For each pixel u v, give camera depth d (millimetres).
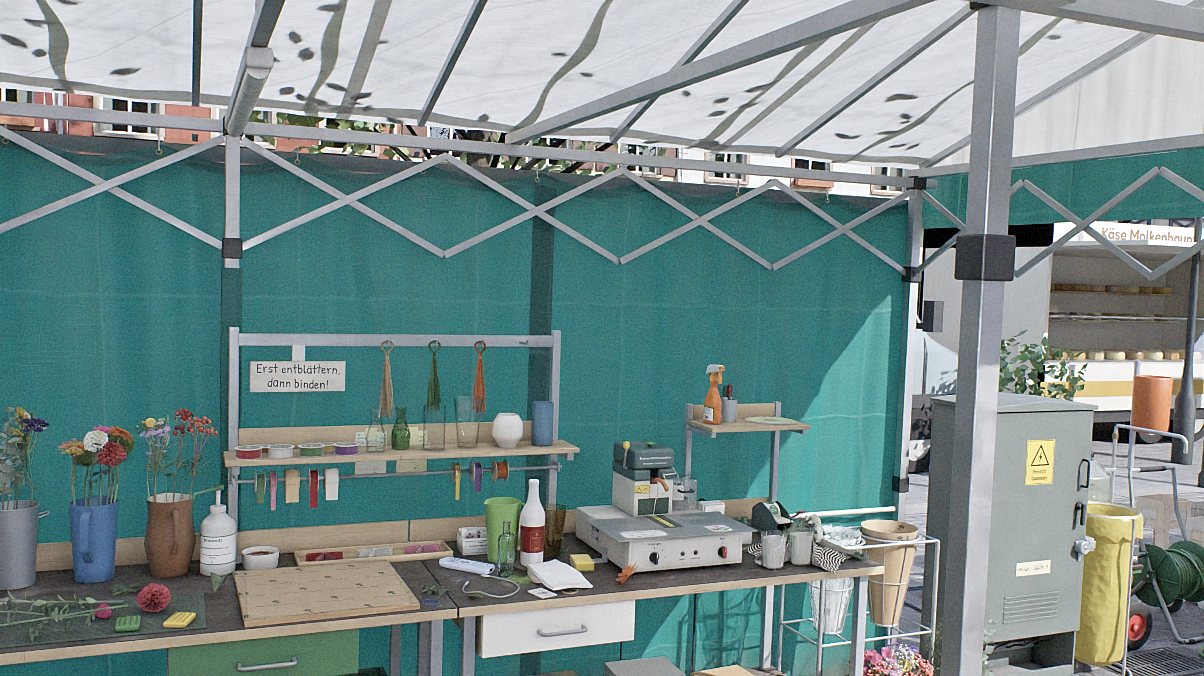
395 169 3793
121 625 2635
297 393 3618
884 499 4655
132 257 3362
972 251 1537
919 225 4526
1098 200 3819
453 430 3575
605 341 4060
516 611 2991
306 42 3099
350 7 2922
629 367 4107
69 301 3297
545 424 3564
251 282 3536
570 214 3965
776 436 4095
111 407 3381
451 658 3903
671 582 3232
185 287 3448
